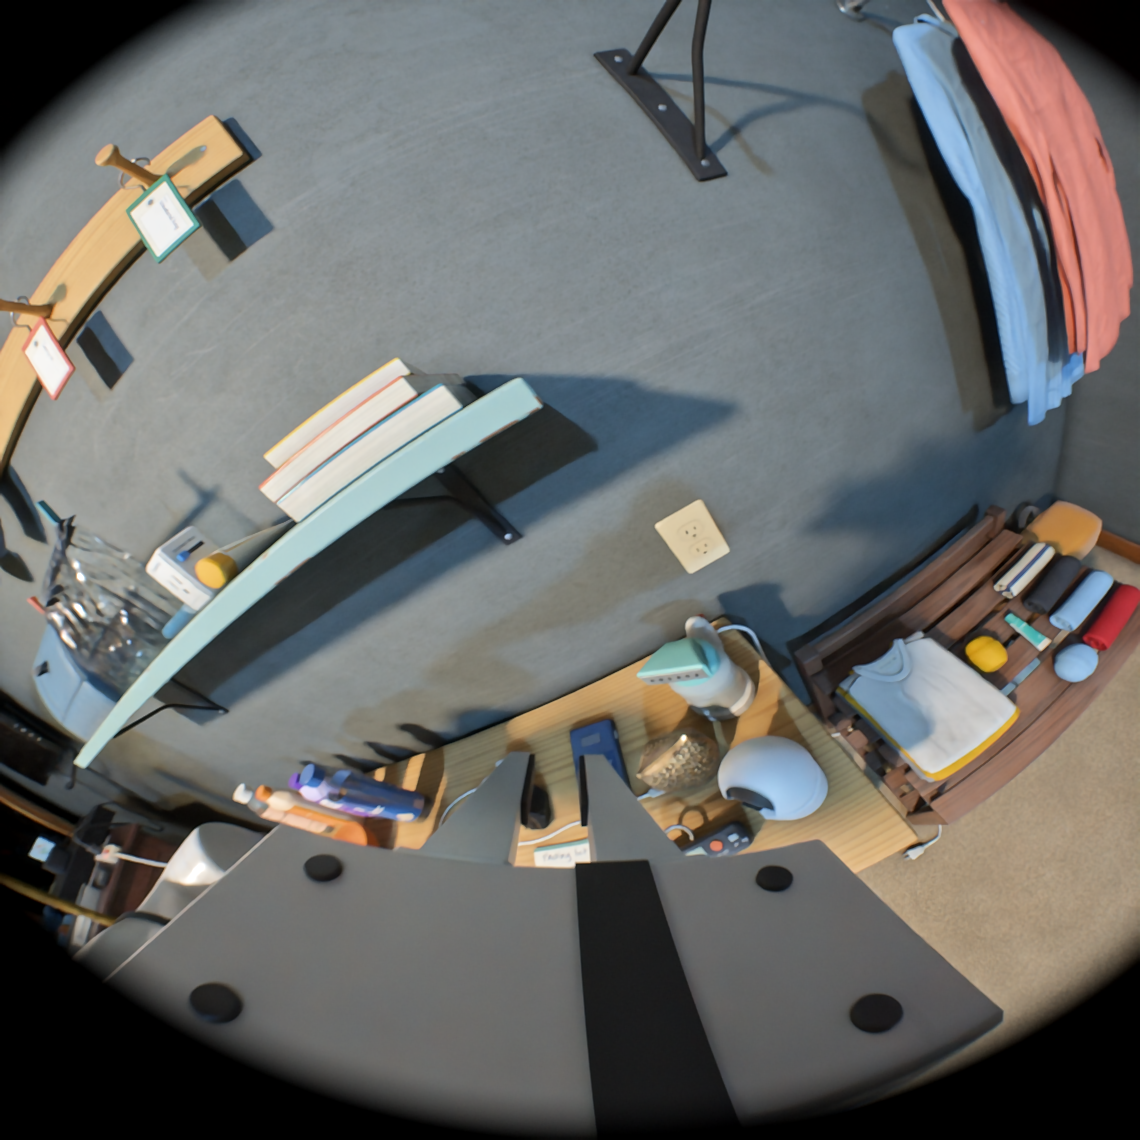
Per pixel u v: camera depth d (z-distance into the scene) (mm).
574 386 358
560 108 201
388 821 448
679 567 506
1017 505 752
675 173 261
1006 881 284
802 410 434
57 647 183
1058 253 189
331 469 164
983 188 197
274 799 372
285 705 464
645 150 242
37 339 113
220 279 207
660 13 93
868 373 430
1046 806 364
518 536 418
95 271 131
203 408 260
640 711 476
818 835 241
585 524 438
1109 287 220
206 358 239
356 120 162
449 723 564
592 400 369
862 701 476
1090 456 635
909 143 253
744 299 348
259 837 207
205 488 296
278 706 462
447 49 131
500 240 269
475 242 265
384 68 130
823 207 302
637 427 395
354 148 180
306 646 422
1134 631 288
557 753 469
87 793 468
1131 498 548
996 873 314
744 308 354
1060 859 245
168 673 173
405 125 180
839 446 477
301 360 274
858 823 233
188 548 221
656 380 374
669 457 422
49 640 184
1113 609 320
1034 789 415
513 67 161
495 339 317
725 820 298
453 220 248
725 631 527
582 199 263
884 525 590
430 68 143
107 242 122
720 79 195
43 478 201
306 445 158
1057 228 165
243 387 267
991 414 543
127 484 257
